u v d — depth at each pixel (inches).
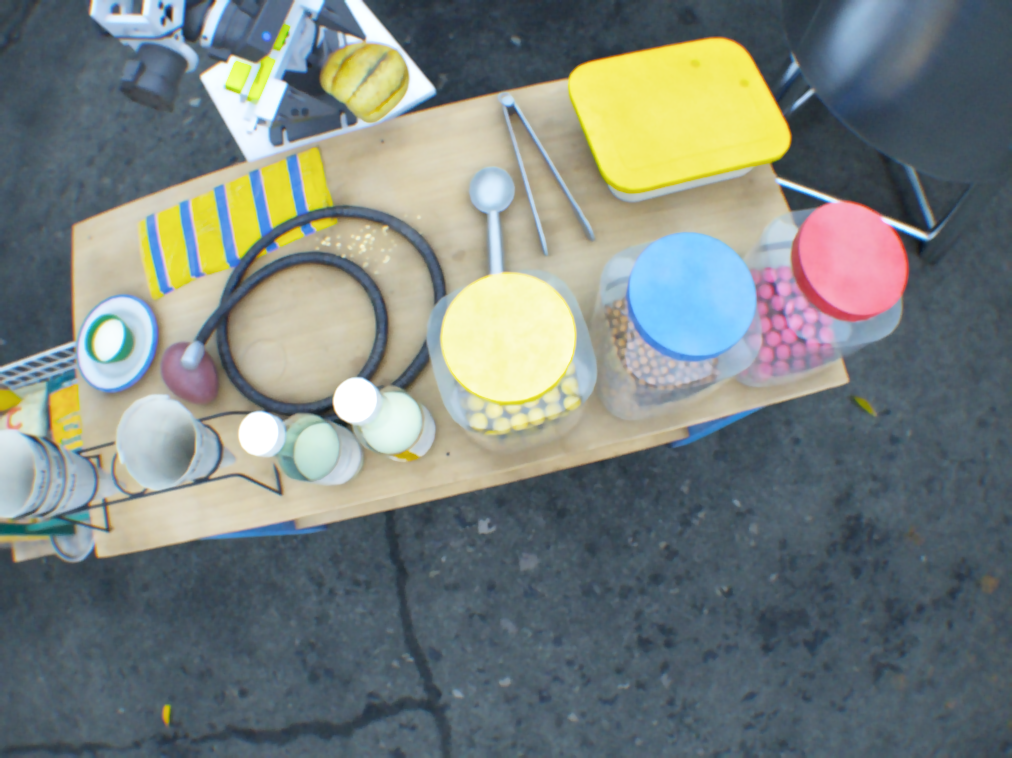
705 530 53.54
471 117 29.55
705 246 18.84
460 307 18.88
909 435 53.88
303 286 28.39
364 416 18.84
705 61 26.19
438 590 53.83
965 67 29.29
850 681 50.14
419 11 65.11
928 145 36.74
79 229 29.86
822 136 59.85
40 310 61.14
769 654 51.17
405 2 65.50
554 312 18.70
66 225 62.91
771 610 51.89
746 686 50.77
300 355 27.80
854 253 18.57
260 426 18.95
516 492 55.03
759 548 52.96
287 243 28.81
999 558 51.05
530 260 28.02
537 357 18.48
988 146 34.40
